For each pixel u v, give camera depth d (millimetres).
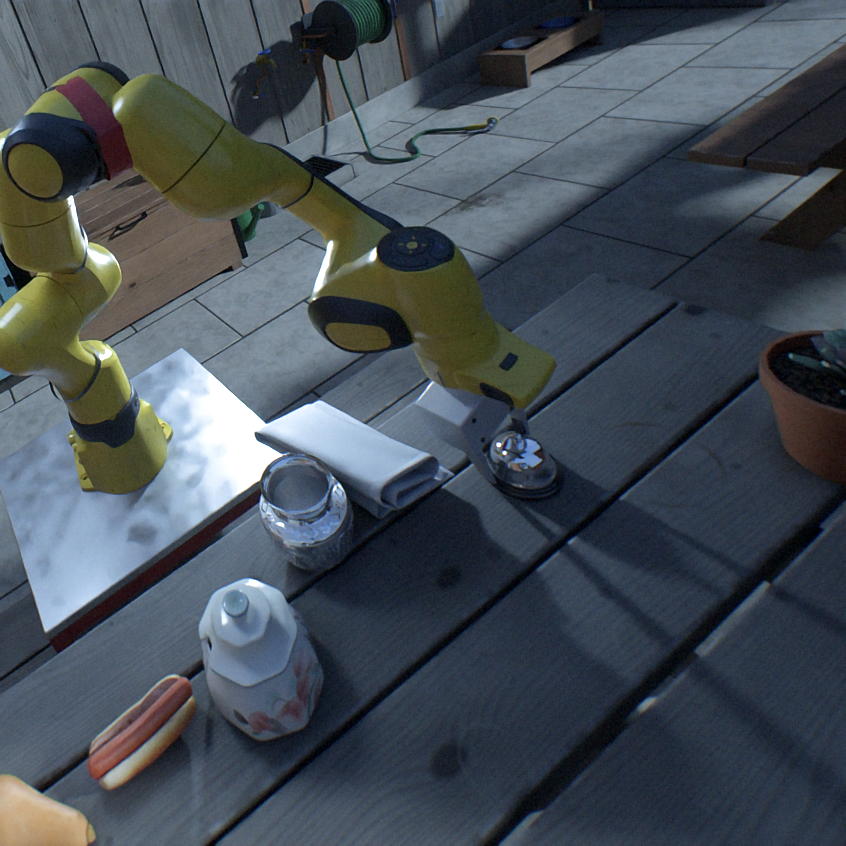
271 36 3267
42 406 2423
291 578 727
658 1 3715
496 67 3530
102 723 662
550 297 1969
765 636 534
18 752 666
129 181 2871
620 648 562
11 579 1754
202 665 683
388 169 3146
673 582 592
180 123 622
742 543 599
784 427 634
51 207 771
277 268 2697
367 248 697
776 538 593
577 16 3570
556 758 515
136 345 2562
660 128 2592
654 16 3655
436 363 642
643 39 3427
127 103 630
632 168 2415
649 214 2146
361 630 652
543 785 511
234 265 2801
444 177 2873
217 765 593
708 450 686
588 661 562
